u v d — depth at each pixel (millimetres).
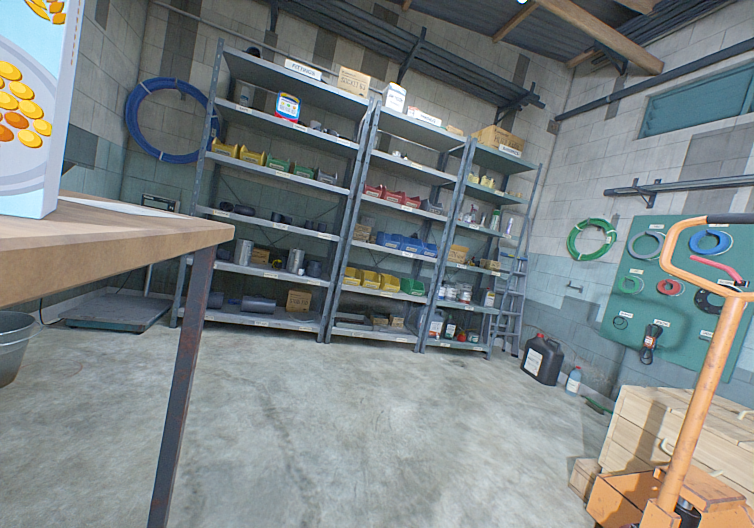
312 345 2183
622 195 2399
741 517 780
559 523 1077
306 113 2399
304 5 2133
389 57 2475
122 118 1974
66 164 1116
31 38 150
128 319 1722
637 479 998
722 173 1854
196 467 971
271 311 2248
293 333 2334
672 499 774
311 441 1206
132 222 250
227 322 2254
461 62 2341
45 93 158
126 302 1964
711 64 2012
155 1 1999
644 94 2387
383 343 2574
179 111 2149
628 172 2389
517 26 2662
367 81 2127
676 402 1110
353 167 2575
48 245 130
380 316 2720
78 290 1882
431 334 2629
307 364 1866
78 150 1648
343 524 892
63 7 156
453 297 2650
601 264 2452
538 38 2776
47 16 152
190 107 2165
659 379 1954
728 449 895
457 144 2502
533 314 2996
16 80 150
